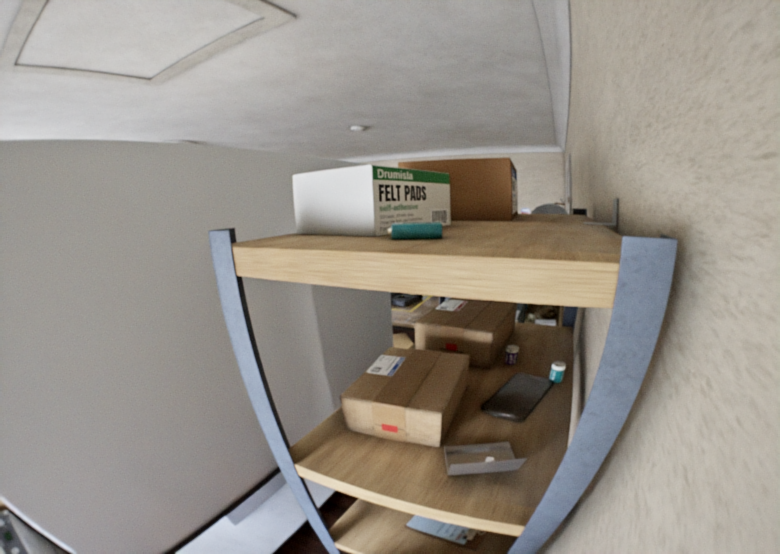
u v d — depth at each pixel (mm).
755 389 81
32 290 321
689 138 163
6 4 231
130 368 465
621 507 158
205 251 619
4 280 281
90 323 406
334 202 371
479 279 219
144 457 449
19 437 253
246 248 304
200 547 729
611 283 184
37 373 312
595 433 205
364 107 1859
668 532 84
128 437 432
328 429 485
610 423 199
